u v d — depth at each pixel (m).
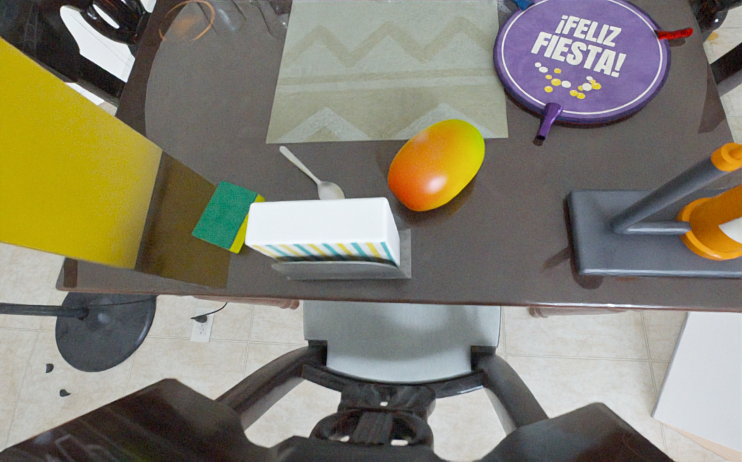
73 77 0.529
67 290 0.448
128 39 0.663
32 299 1.271
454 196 0.385
